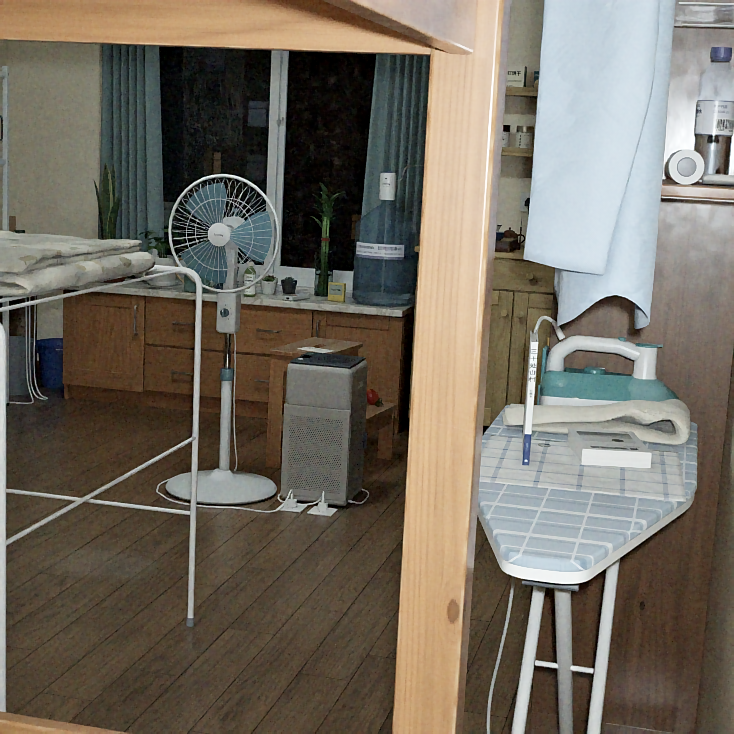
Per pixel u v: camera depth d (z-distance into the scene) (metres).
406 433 5.699
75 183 6.354
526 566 1.504
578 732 2.740
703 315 2.541
